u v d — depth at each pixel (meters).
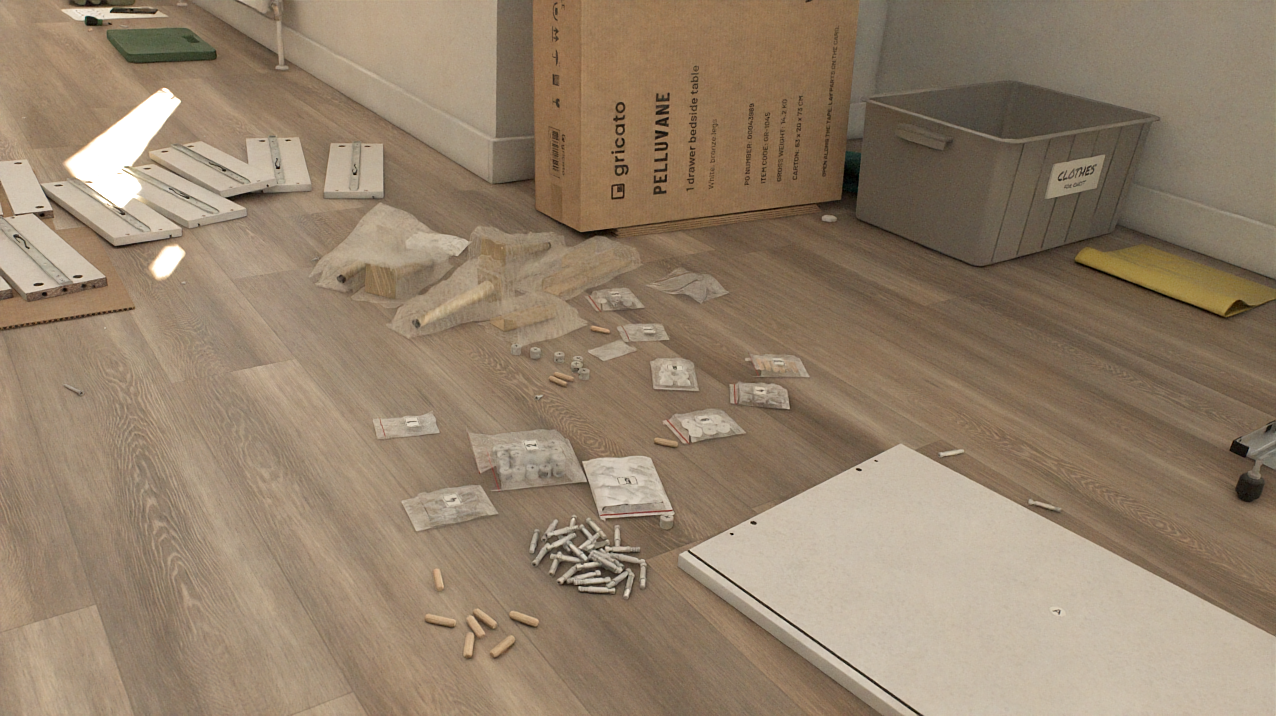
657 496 1.242
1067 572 1.145
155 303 1.632
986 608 1.081
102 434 1.289
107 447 1.264
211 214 1.955
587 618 1.050
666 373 1.518
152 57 3.092
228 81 2.954
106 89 2.782
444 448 1.314
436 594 1.066
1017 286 1.950
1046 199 2.054
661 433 1.383
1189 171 2.189
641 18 1.912
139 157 2.281
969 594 1.100
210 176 2.122
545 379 1.496
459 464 1.284
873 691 0.963
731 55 2.032
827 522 1.199
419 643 1.002
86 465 1.228
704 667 0.999
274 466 1.252
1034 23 2.414
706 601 1.085
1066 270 2.045
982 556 1.161
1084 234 2.203
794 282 1.892
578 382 1.495
